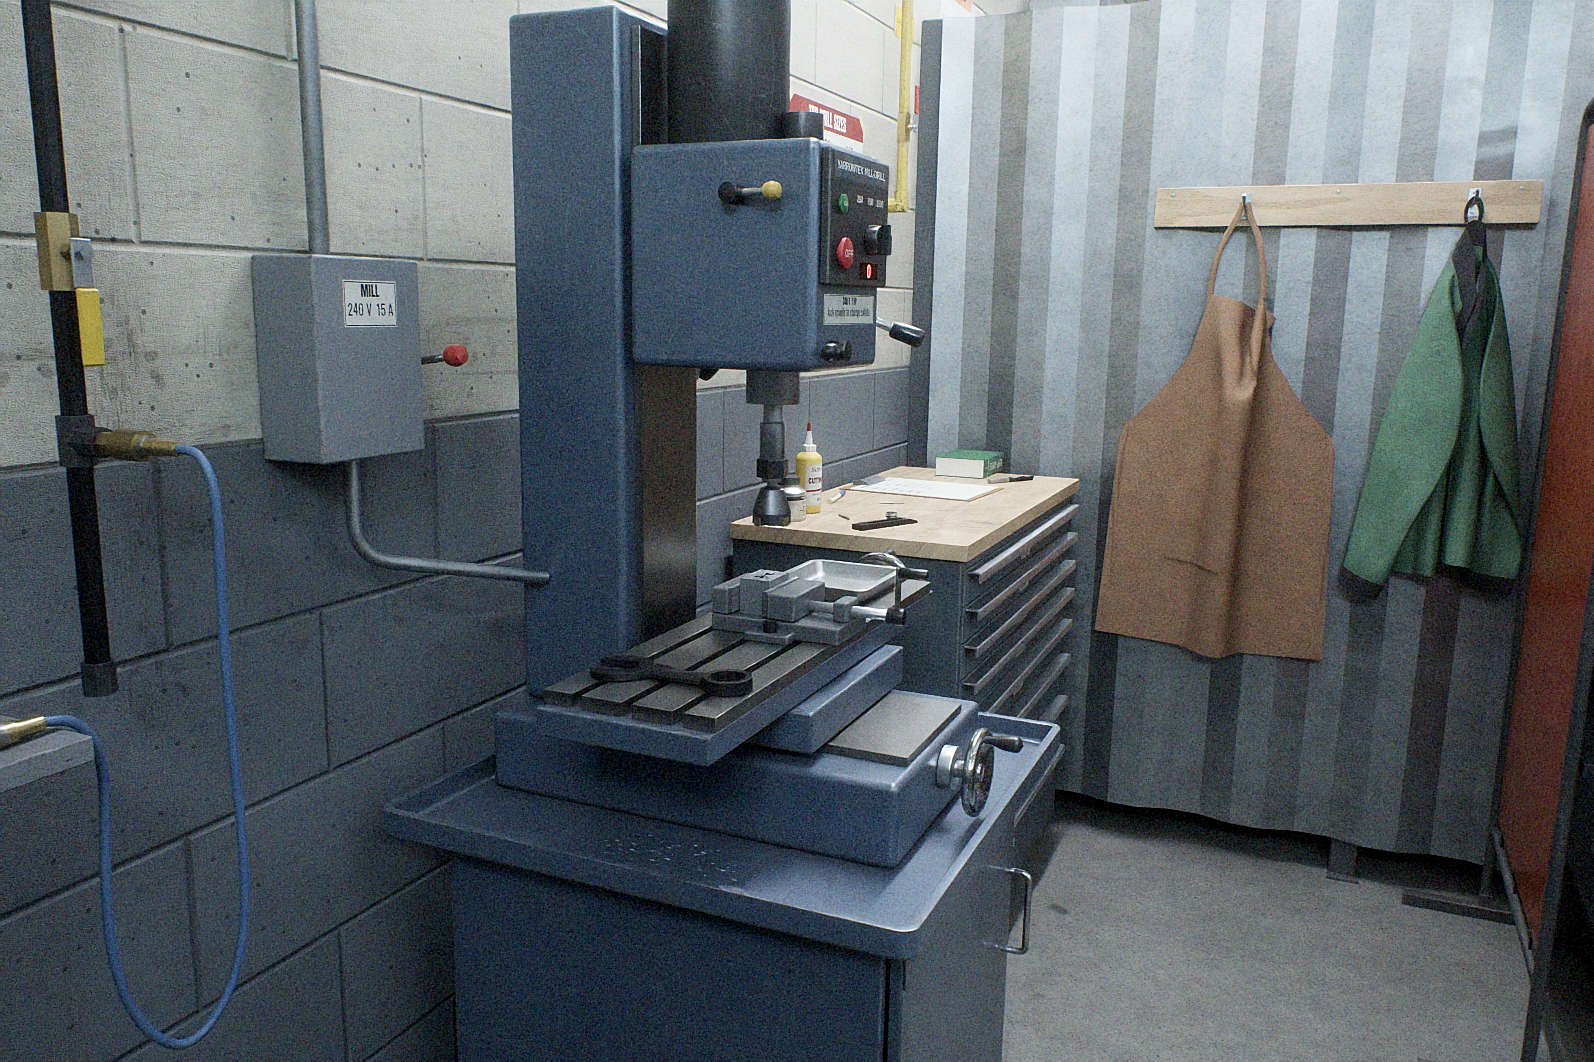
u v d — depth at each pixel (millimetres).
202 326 1247
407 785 1596
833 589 1697
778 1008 1363
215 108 1238
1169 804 3177
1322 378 2850
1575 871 2599
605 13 1426
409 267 1385
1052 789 3139
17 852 1118
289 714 1401
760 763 1428
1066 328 3075
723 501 2347
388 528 1520
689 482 1656
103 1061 1220
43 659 1124
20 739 902
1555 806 2135
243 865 1061
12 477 1082
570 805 1548
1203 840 3226
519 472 1753
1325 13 2713
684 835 1466
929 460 3268
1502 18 2586
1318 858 3130
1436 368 2656
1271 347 2871
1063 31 2947
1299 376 2857
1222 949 2675
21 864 1123
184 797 1280
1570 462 2314
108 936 976
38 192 1080
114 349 1161
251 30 1268
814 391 2701
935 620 2206
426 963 1664
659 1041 1440
